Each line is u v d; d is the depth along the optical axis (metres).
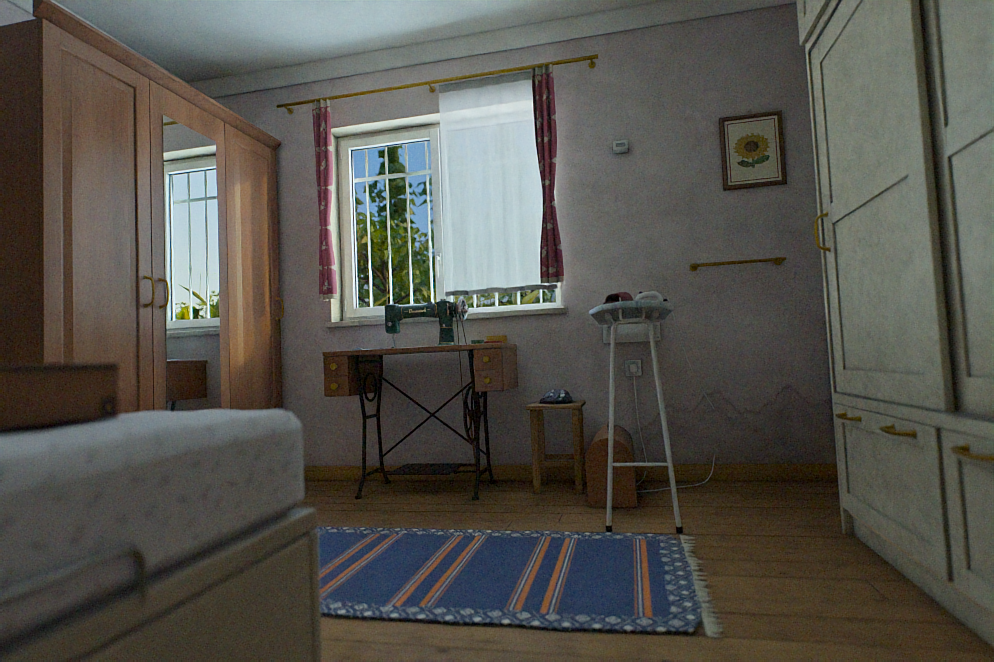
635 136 3.212
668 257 3.146
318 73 3.633
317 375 3.576
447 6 3.095
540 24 3.283
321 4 3.030
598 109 3.263
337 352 3.044
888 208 1.635
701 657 1.295
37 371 0.939
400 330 3.469
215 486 0.944
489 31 3.344
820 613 1.481
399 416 3.447
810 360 2.970
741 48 3.108
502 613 1.547
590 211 3.249
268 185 3.576
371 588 1.761
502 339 3.144
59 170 2.238
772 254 3.031
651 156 3.188
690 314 3.108
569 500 2.765
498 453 3.306
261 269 3.450
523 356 3.298
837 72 1.950
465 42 3.403
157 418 1.070
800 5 2.176
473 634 1.452
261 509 1.055
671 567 1.820
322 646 1.424
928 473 1.461
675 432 3.100
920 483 1.523
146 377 2.585
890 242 1.635
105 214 2.428
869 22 1.688
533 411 2.948
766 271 3.034
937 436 1.416
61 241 2.231
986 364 1.275
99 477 0.741
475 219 3.323
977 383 1.299
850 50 1.834
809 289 2.985
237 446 1.001
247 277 3.318
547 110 3.231
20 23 2.227
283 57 3.527
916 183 1.457
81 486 0.716
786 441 2.978
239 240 3.270
